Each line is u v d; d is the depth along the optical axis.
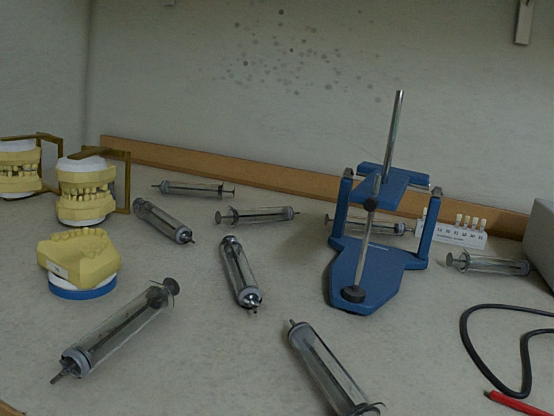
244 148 0.792
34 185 0.554
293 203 0.717
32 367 0.250
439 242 0.614
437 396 0.279
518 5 0.590
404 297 0.427
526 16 0.580
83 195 0.522
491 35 0.616
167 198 0.653
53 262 0.339
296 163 0.770
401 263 0.481
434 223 0.483
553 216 0.503
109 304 0.342
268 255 0.491
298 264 0.477
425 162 0.701
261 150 0.783
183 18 0.762
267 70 0.741
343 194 0.520
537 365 0.321
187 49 0.775
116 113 0.857
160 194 0.669
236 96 0.771
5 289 0.332
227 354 0.302
